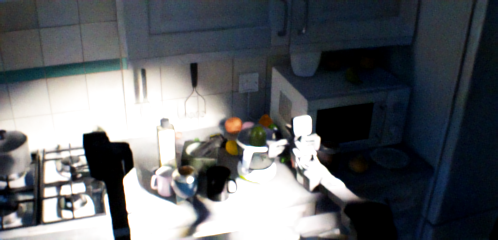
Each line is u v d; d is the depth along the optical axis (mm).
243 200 1710
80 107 1933
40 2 1698
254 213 1704
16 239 1465
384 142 2039
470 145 1842
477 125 1805
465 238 2121
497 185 2027
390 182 1870
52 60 1809
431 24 1840
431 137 1935
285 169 1894
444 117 1844
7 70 1764
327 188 1166
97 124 1991
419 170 1914
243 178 1807
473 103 1744
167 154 1722
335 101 1856
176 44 1626
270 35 1729
